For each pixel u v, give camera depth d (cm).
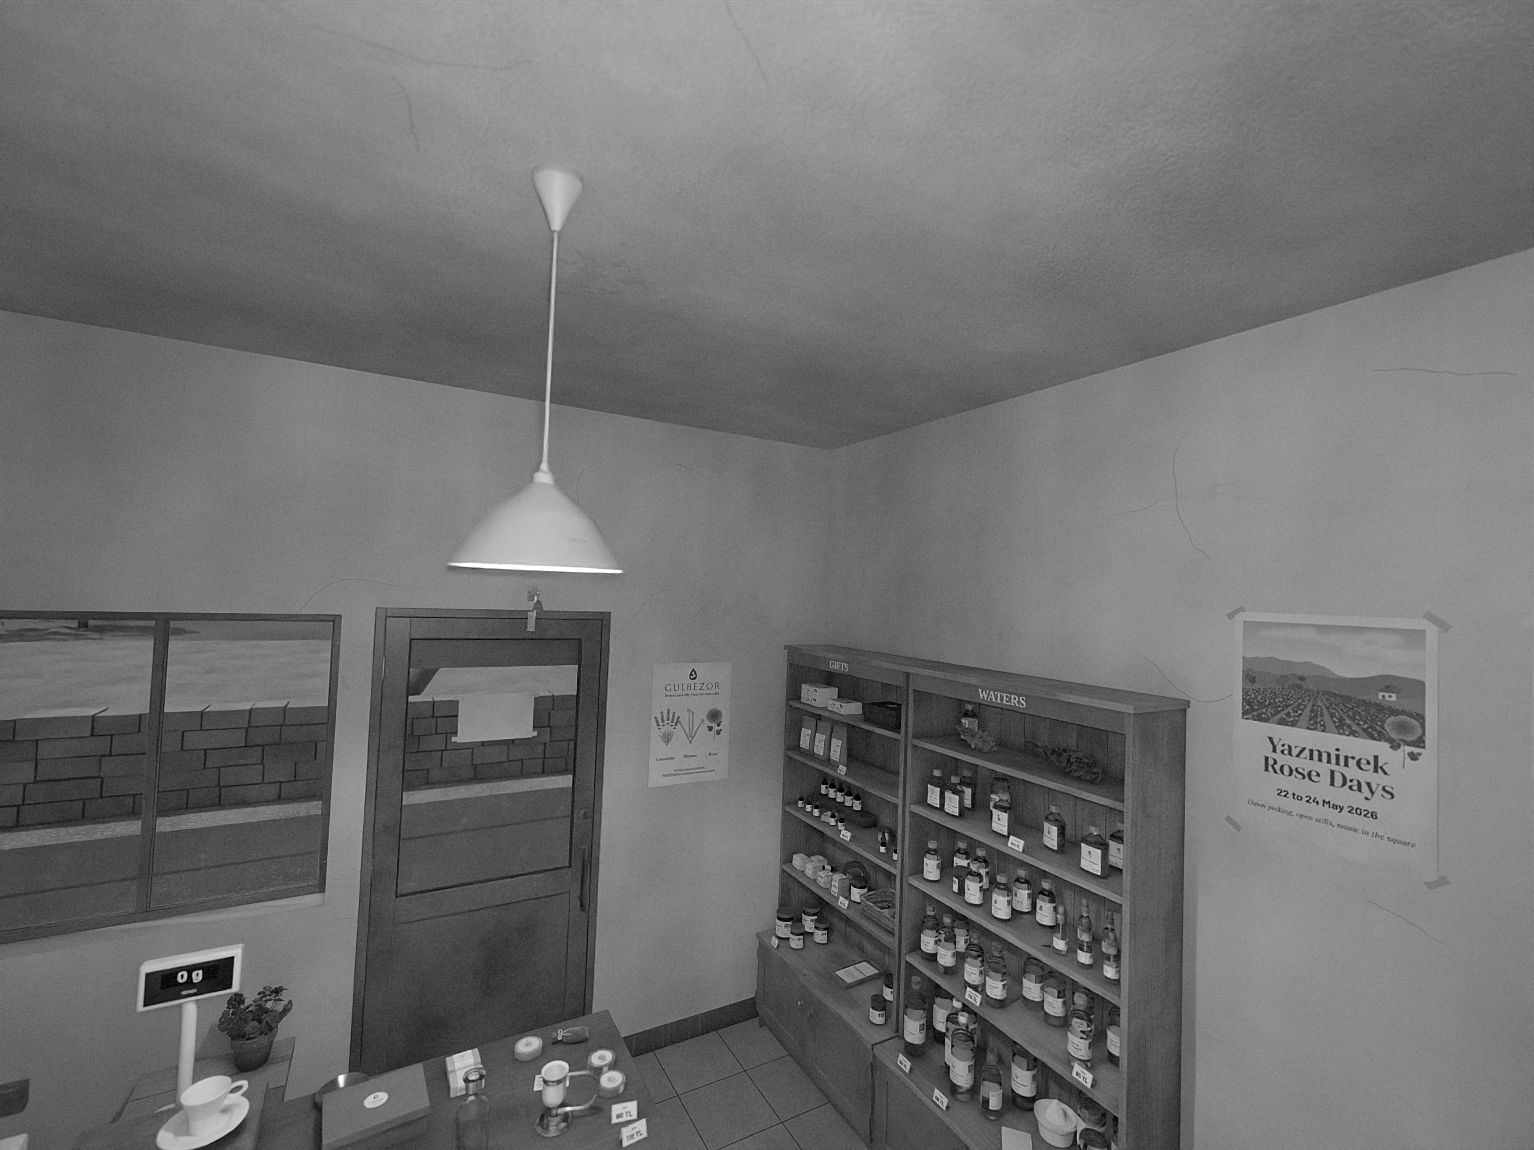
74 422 219.7
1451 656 151.1
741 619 341.4
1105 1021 215.5
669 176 129.4
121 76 109.0
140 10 96.0
